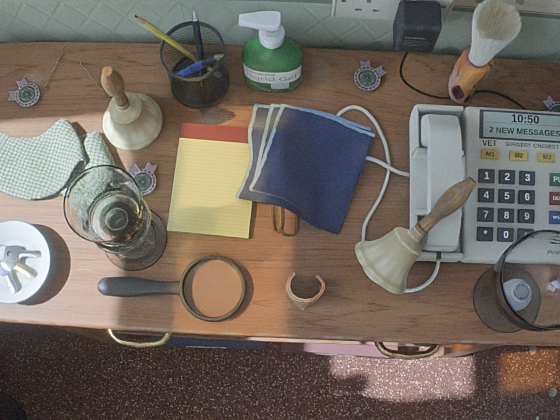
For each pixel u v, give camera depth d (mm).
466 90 939
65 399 1649
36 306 923
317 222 936
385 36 1008
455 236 883
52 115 986
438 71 1003
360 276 934
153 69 1003
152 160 971
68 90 995
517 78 1002
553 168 920
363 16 898
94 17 983
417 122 931
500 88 998
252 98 992
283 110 981
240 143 968
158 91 995
